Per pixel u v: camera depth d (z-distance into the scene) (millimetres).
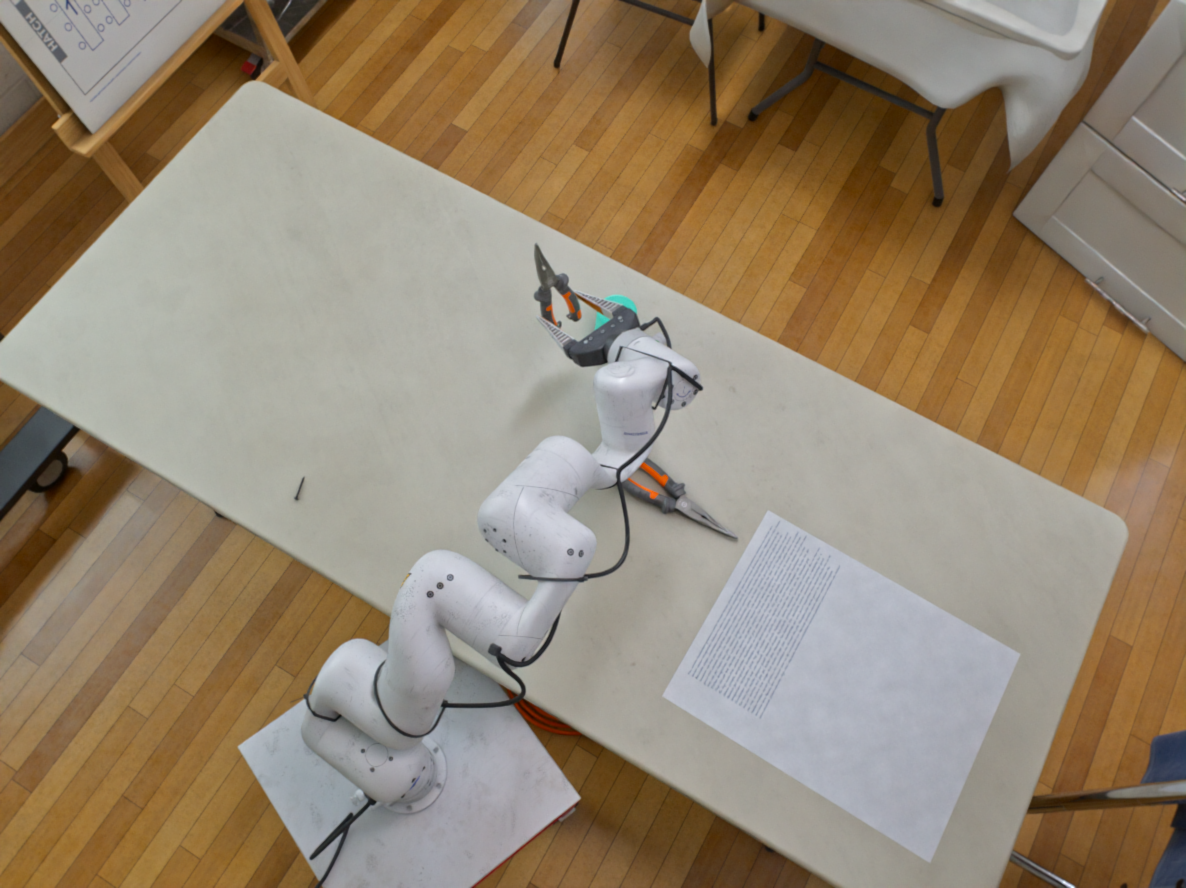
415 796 1444
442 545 1542
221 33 2720
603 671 1472
